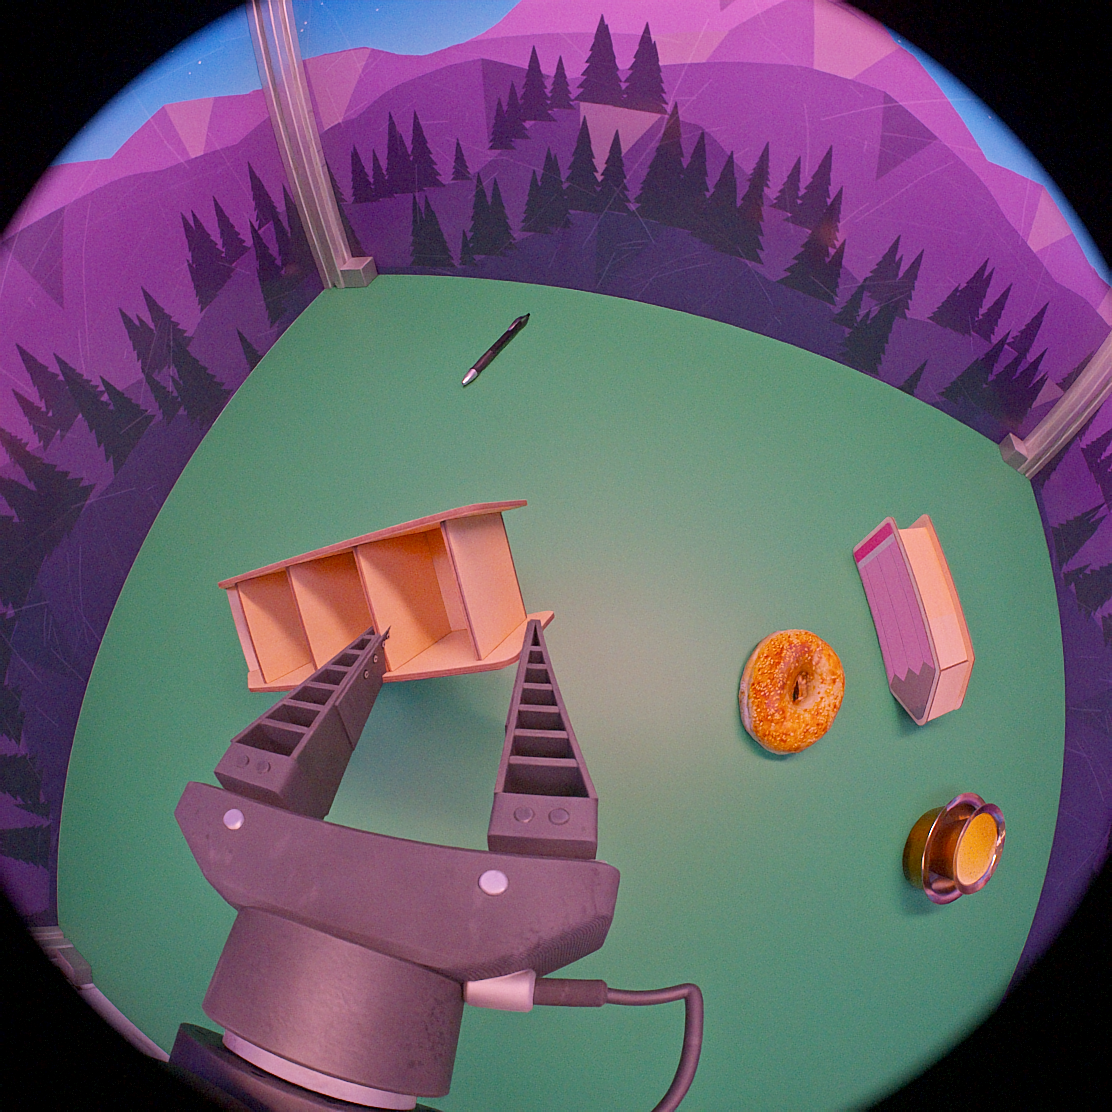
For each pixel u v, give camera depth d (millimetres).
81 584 312
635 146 345
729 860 281
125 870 245
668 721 329
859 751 309
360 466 428
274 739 121
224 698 331
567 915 71
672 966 245
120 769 291
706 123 295
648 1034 216
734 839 288
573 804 100
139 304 289
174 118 183
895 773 297
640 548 389
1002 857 235
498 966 64
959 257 285
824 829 284
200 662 344
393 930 65
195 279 348
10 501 202
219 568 384
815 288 427
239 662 346
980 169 174
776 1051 190
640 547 389
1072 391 295
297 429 453
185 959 215
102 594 344
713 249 436
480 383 472
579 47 243
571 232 471
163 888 246
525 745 125
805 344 504
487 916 70
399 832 294
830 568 380
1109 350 196
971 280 299
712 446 436
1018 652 332
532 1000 64
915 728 312
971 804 239
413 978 58
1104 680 229
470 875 79
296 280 513
